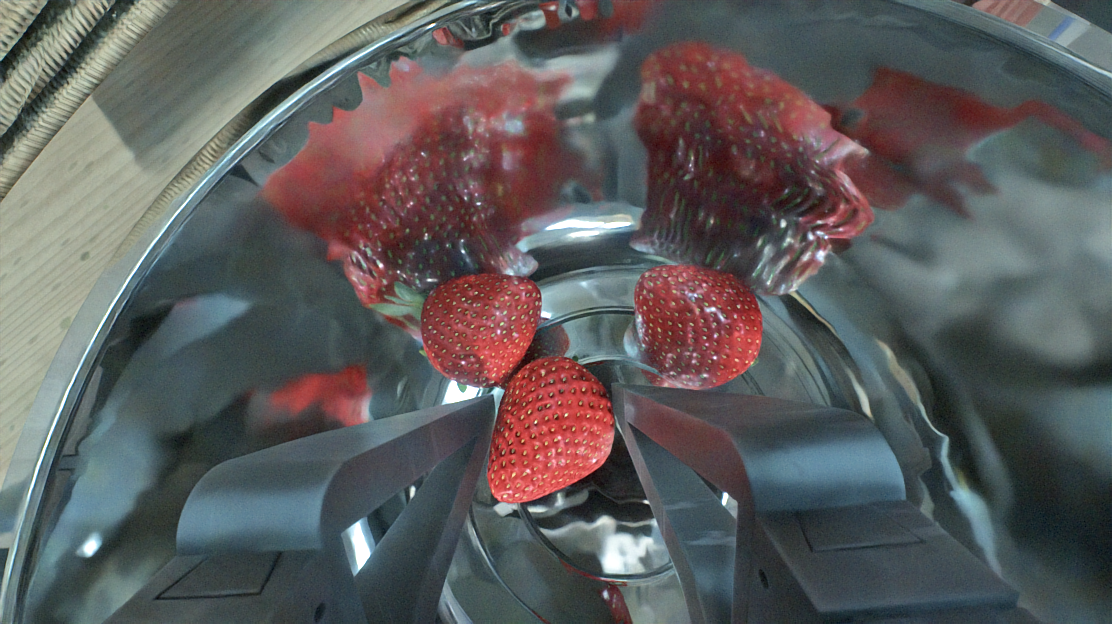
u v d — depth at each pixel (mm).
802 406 59
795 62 94
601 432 109
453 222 138
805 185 116
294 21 215
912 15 76
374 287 133
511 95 111
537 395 108
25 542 73
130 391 88
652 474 90
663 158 128
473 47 98
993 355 98
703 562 71
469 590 132
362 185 113
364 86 95
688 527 78
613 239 151
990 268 94
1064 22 72
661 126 119
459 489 91
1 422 177
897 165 98
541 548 133
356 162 108
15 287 196
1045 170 78
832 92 95
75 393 80
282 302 113
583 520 133
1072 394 86
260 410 114
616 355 145
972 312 100
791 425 51
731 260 142
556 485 104
